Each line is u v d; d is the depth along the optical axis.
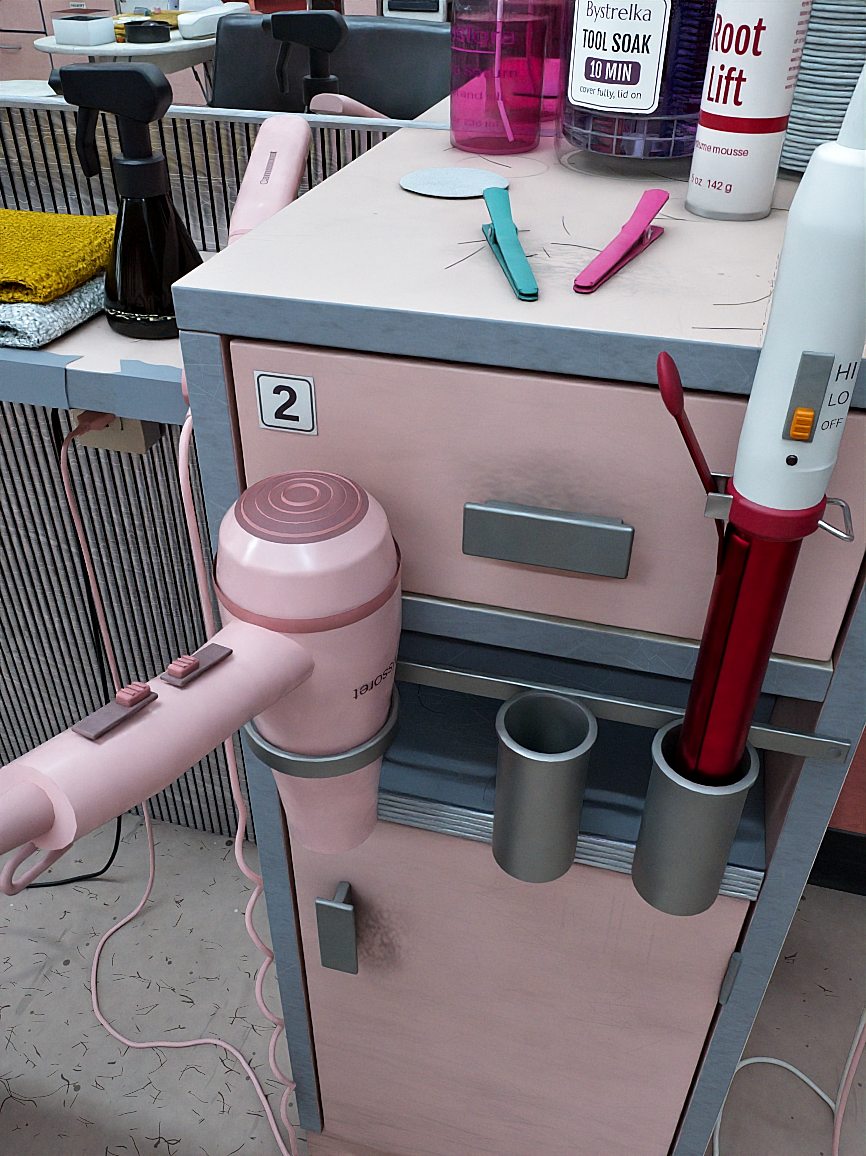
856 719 0.477
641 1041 0.685
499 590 0.490
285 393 0.457
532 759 0.474
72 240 0.711
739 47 0.486
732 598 0.402
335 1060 0.820
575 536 0.431
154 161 0.627
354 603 0.419
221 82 0.762
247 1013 1.115
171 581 1.072
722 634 0.414
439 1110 0.823
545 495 0.452
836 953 1.186
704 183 0.529
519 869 0.528
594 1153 0.795
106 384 0.628
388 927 0.687
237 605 0.423
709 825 0.472
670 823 0.481
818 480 0.363
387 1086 0.822
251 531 0.412
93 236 0.716
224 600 0.426
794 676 0.472
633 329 0.399
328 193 0.571
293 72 0.743
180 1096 1.038
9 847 0.298
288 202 0.663
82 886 1.255
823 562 0.434
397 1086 0.818
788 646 0.464
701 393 0.407
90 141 0.639
